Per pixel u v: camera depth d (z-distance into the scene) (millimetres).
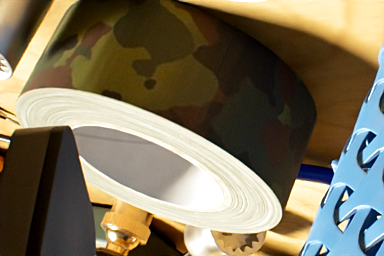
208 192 366
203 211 366
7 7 284
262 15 293
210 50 297
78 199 93
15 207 77
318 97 338
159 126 289
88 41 297
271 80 312
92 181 383
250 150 300
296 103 325
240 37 305
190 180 376
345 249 221
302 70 321
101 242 576
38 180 80
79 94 286
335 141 372
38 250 72
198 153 301
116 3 304
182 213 381
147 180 376
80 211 93
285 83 318
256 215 347
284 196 327
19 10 288
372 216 277
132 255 589
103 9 305
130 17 298
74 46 299
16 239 73
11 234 74
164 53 291
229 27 304
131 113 286
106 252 528
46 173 81
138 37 293
